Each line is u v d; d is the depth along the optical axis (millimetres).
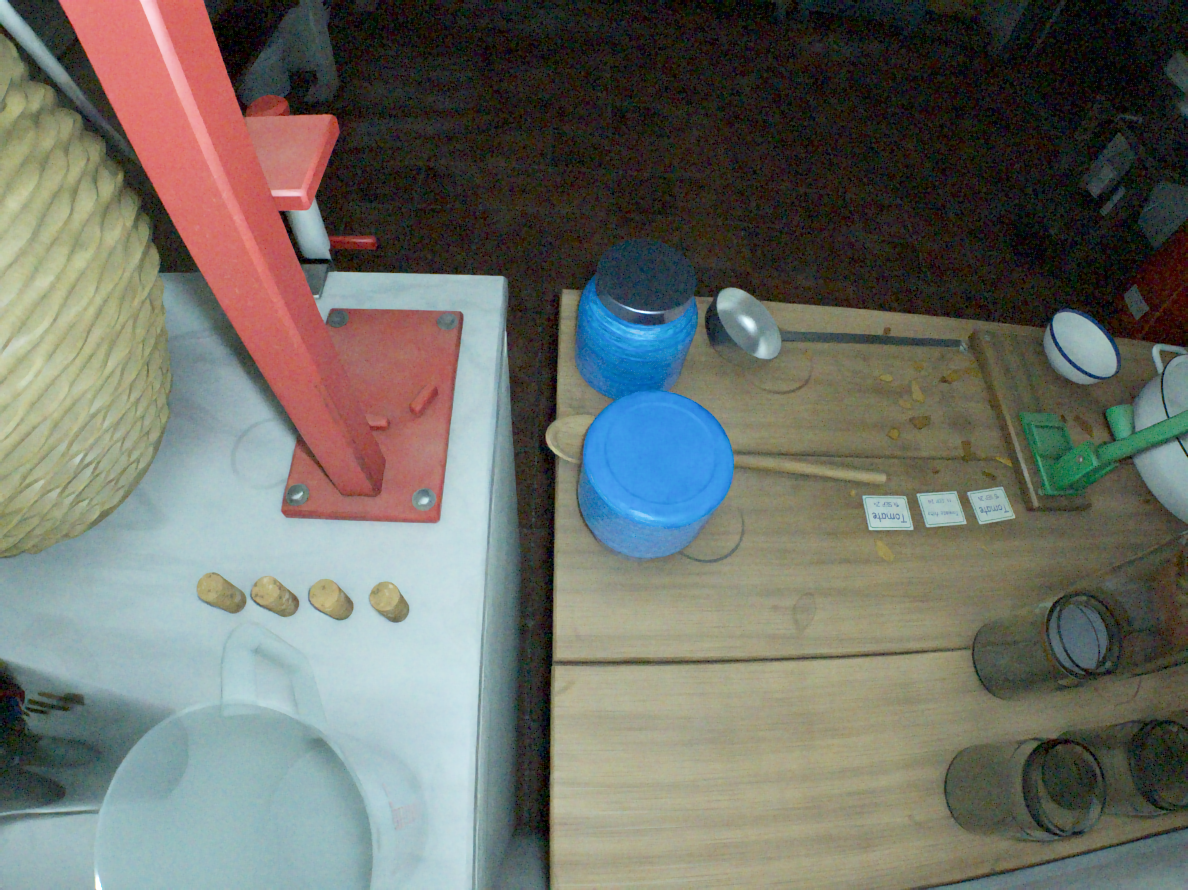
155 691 381
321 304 548
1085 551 572
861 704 485
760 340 646
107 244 315
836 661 501
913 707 487
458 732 395
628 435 444
